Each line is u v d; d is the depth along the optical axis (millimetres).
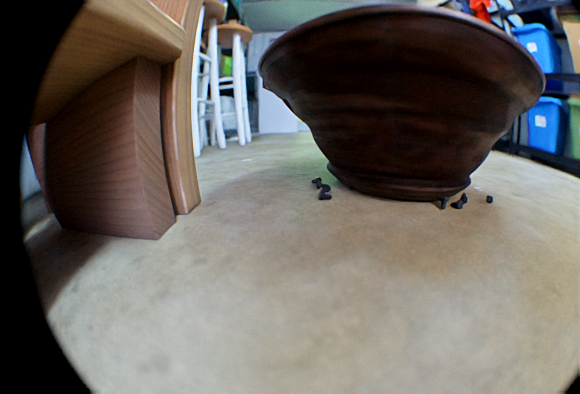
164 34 80
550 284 62
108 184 100
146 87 98
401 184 193
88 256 75
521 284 75
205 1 441
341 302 89
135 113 92
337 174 242
